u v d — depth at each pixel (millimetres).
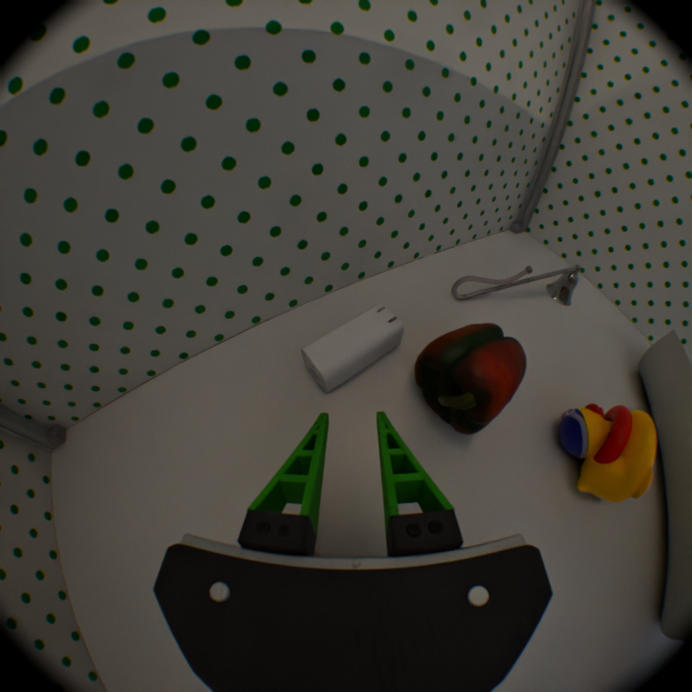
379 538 145
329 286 273
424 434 188
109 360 172
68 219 85
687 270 140
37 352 113
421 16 81
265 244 194
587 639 59
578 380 207
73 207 83
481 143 209
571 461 161
